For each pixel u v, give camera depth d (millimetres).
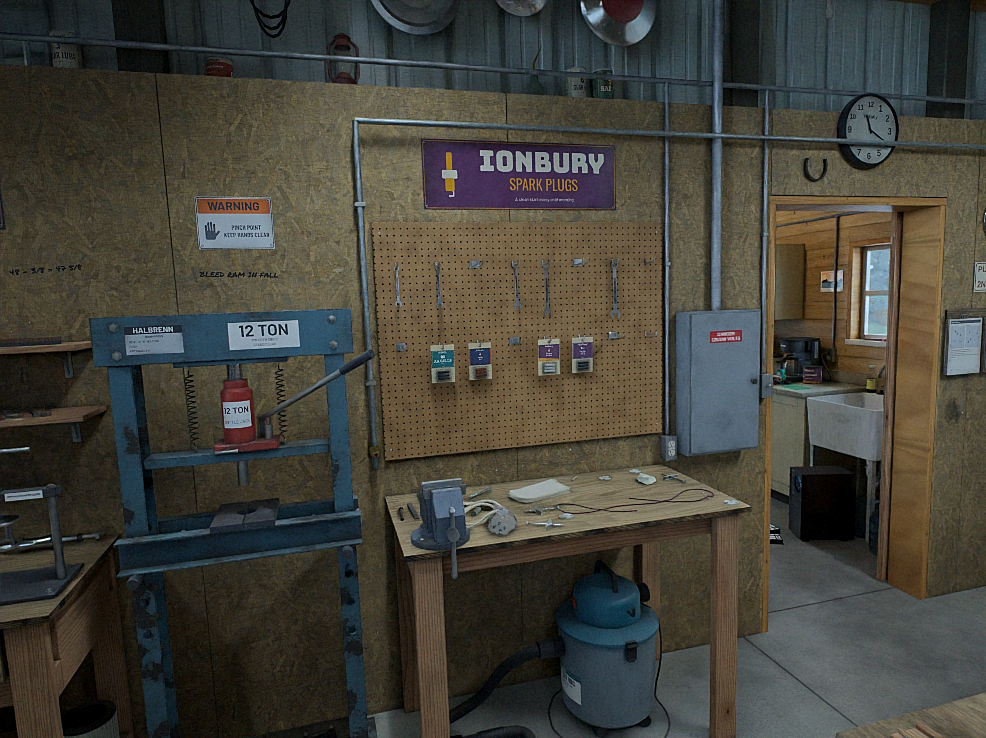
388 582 2454
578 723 2401
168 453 1905
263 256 2202
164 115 2072
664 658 2808
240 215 2166
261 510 1967
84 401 2097
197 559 1875
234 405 1875
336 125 2222
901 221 3217
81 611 1871
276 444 1912
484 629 2588
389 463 2404
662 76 2690
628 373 2620
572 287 2510
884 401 3352
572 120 2458
